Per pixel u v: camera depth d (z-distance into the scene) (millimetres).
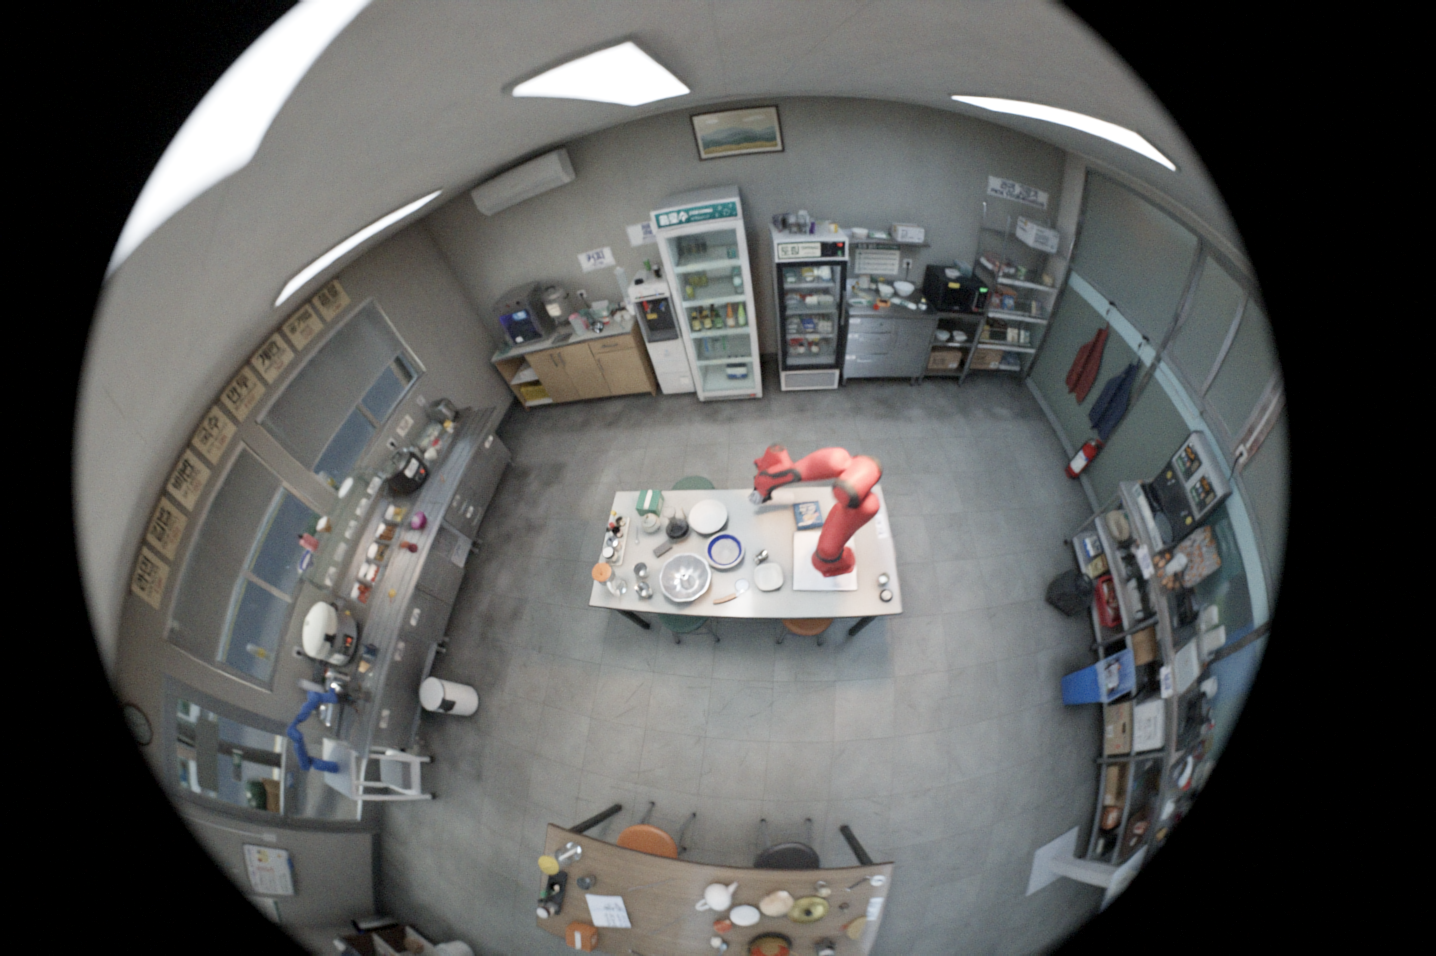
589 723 2011
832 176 2097
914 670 1759
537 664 2335
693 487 2430
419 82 226
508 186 2200
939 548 2178
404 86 210
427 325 2903
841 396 3269
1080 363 1843
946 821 1063
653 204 2541
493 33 188
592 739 1938
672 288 2562
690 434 3389
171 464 584
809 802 1442
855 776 1469
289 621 1435
